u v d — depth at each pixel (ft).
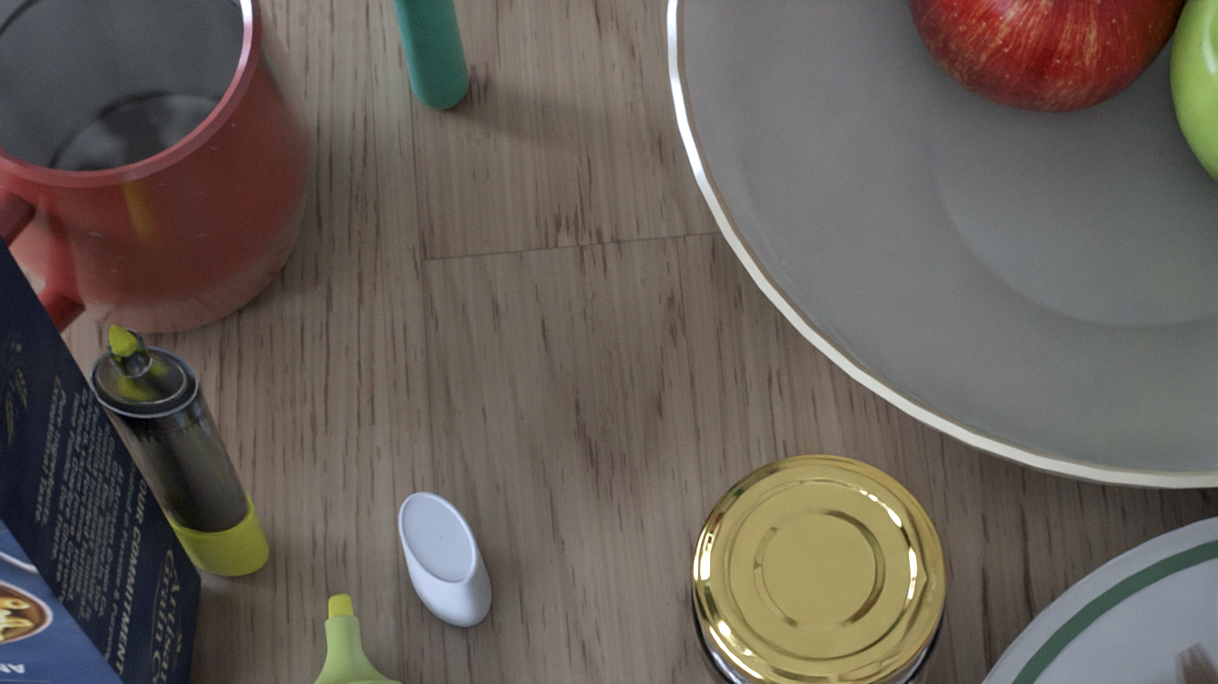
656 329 2.380
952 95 2.429
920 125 2.413
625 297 2.393
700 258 2.404
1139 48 2.276
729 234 2.155
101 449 1.956
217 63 2.414
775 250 2.262
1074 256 2.365
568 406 2.356
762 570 2.084
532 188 2.436
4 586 1.837
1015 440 2.223
